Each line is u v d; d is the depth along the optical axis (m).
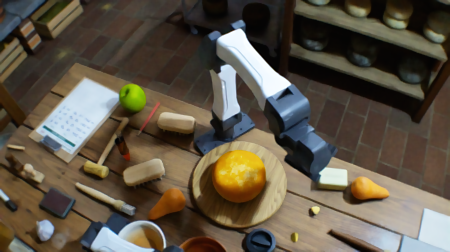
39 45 2.699
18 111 1.254
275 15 2.605
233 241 0.956
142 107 1.198
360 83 2.399
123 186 1.061
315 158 0.662
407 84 2.072
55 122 1.202
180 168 1.092
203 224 0.987
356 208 0.996
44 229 0.936
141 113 1.218
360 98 2.323
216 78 0.882
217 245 0.909
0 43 2.588
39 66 2.611
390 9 1.779
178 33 2.747
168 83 2.446
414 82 2.043
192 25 2.636
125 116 1.213
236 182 0.959
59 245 0.953
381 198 0.996
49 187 1.061
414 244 0.713
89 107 1.235
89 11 2.986
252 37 2.440
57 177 1.082
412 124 2.189
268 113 0.686
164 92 2.401
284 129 0.674
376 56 2.112
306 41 2.197
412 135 2.141
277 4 2.123
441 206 0.982
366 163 2.042
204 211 0.984
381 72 2.132
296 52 2.245
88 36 2.784
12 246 0.641
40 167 1.104
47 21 2.761
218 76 0.861
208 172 1.054
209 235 0.968
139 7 2.973
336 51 2.244
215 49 0.770
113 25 2.848
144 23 2.842
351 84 2.395
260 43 2.452
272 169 1.053
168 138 1.156
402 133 2.152
